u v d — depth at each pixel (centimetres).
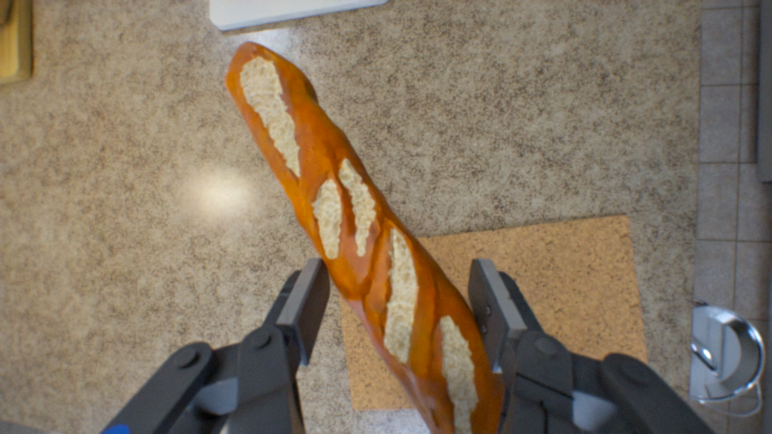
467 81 36.1
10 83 48.4
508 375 7.8
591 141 33.8
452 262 36.1
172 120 43.1
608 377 6.3
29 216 47.8
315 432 39.5
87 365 45.9
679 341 32.4
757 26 106.5
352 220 10.4
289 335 8.2
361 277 9.9
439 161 36.7
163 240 43.4
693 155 32.1
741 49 107.5
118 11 44.7
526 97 35.0
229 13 40.2
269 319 8.8
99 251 45.4
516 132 35.2
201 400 7.1
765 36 99.6
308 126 11.1
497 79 35.5
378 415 38.1
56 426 47.0
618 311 33.1
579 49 34.0
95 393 45.6
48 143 47.0
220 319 41.9
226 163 41.6
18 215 48.2
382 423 38.0
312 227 10.6
